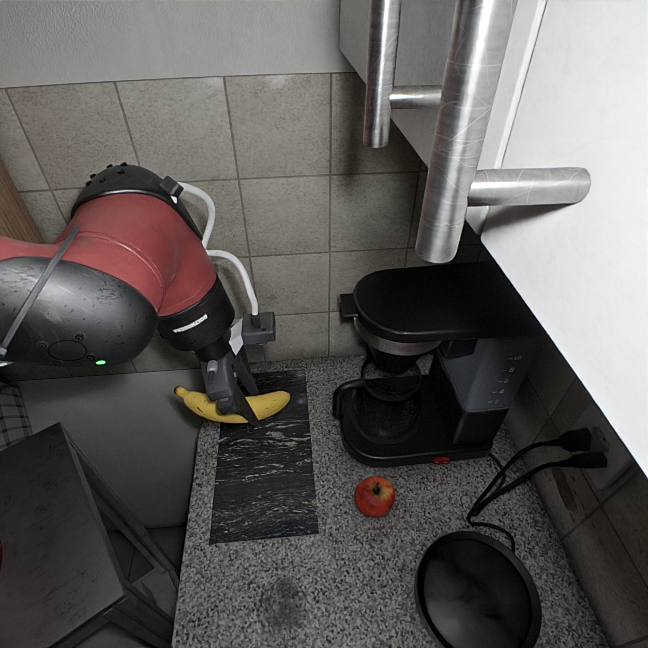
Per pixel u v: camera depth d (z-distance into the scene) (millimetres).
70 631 533
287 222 714
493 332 545
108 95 553
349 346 944
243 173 647
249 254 752
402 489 722
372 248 767
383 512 655
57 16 486
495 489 720
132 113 572
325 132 616
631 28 88
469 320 555
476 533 644
